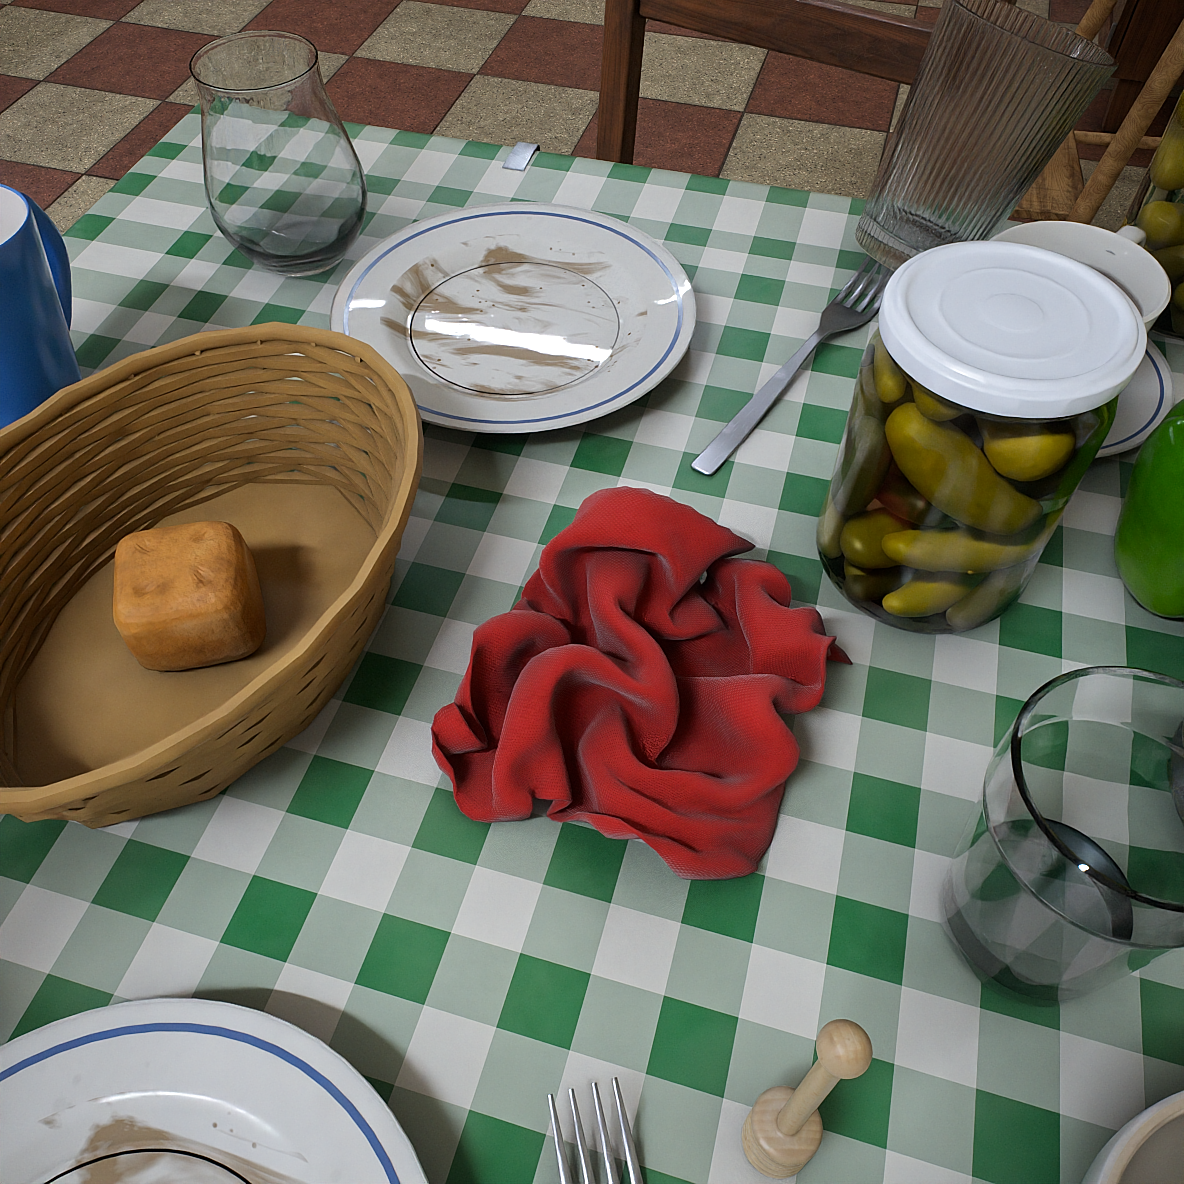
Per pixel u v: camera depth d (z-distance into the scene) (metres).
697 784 0.363
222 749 0.352
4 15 2.468
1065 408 0.324
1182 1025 0.335
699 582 0.442
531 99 2.214
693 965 0.347
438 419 0.484
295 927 0.356
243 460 0.474
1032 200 1.477
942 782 0.388
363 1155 0.297
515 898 0.362
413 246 0.572
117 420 0.435
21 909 0.361
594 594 0.398
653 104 2.198
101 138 2.124
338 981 0.345
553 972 0.346
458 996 0.342
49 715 0.404
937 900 0.361
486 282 0.568
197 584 0.390
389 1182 0.293
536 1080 0.326
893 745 0.398
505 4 2.496
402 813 0.382
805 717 0.406
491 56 2.334
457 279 0.570
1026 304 0.348
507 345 0.535
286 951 0.351
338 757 0.397
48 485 0.422
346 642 0.382
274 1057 0.313
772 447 0.499
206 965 0.349
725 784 0.367
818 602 0.441
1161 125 2.127
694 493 0.480
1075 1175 0.309
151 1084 0.311
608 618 0.389
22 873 0.369
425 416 0.486
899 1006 0.339
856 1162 0.311
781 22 0.961
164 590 0.389
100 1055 0.315
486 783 0.383
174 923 0.357
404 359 0.520
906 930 0.354
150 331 0.556
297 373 0.455
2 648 0.407
